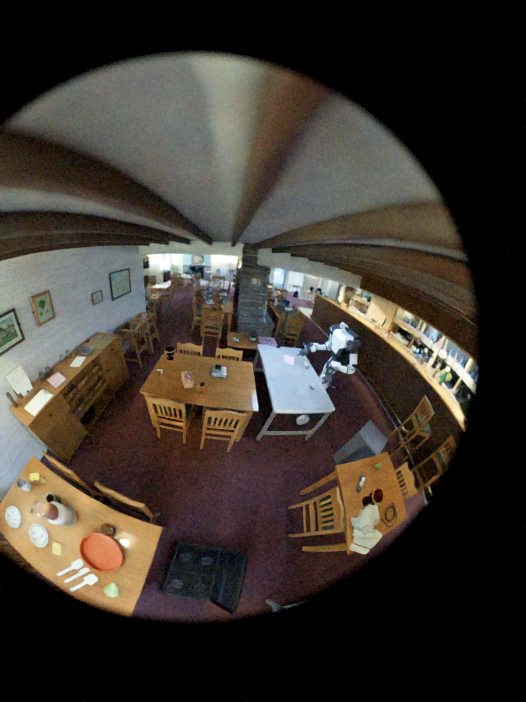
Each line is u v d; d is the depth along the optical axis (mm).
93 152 185
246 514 1002
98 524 499
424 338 1472
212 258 11622
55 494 574
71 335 1912
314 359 3385
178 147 227
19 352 1140
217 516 1014
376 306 3408
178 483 1348
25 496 440
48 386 1329
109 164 258
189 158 279
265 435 1861
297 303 7924
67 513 443
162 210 645
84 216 655
